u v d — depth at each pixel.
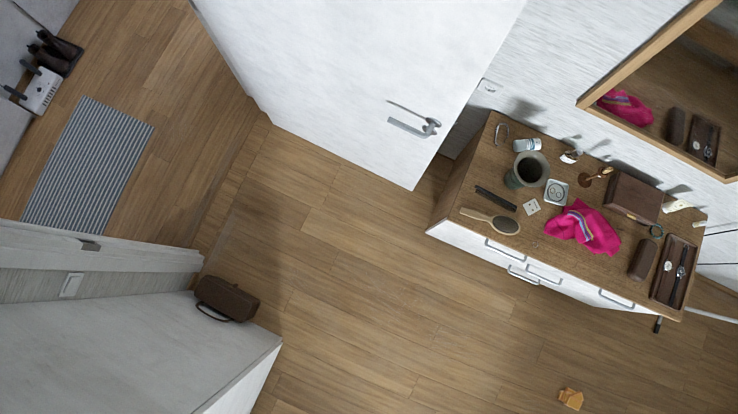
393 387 2.085
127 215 2.249
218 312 2.004
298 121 2.056
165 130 2.361
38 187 2.266
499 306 2.184
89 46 2.478
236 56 1.579
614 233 1.458
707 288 2.212
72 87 2.414
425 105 1.211
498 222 1.464
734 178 1.155
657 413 2.052
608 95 1.140
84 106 2.383
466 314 2.173
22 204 2.244
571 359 2.124
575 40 1.019
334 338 2.135
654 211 1.420
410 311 2.173
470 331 2.154
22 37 2.252
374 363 2.111
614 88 1.097
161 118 2.377
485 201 1.494
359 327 2.150
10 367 0.680
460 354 2.127
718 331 2.154
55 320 0.989
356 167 2.334
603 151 1.470
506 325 2.163
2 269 0.868
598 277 1.440
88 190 2.270
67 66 2.410
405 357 2.120
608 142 1.397
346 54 1.142
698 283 2.218
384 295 2.189
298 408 2.051
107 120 2.365
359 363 2.109
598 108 1.223
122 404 0.798
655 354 2.128
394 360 2.116
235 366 1.390
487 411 2.061
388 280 2.206
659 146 1.221
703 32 0.768
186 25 2.513
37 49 2.362
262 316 2.151
